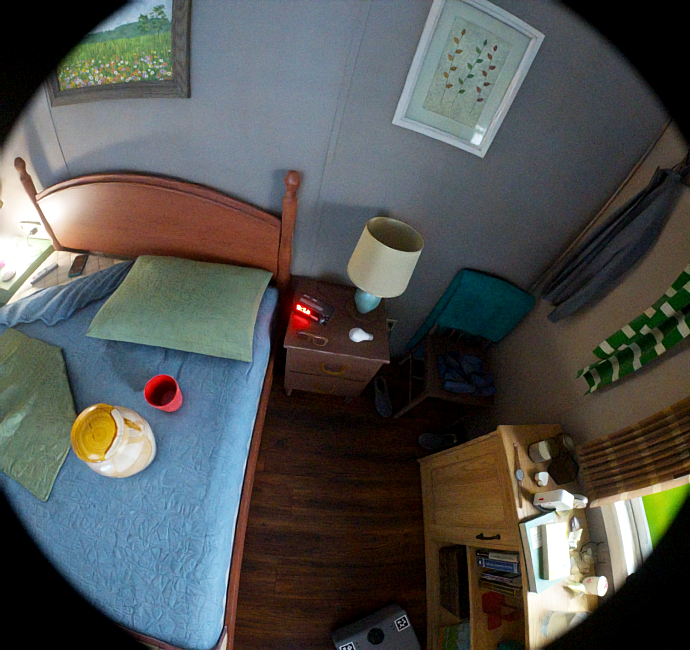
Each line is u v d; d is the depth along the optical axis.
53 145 0.617
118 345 0.770
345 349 1.004
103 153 0.700
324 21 0.465
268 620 0.713
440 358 1.261
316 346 0.981
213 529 0.536
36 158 0.634
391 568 0.965
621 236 0.633
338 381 1.208
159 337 0.744
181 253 1.045
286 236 0.965
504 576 0.621
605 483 0.566
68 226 0.878
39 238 0.973
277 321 1.326
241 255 1.058
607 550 0.494
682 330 0.438
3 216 0.809
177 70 0.517
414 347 1.552
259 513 1.019
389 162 0.794
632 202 0.597
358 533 1.055
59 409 0.561
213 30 0.457
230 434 0.712
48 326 0.706
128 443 0.452
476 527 0.786
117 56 0.445
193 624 0.357
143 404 0.681
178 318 0.757
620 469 0.535
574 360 0.899
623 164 0.637
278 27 0.472
